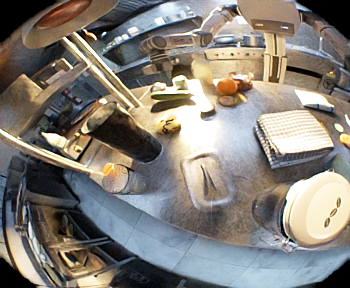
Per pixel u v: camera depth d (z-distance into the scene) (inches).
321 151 5.75
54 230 34.85
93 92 137.44
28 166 46.97
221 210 8.72
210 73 16.20
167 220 9.60
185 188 10.85
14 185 38.45
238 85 14.83
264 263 16.70
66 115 47.72
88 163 18.03
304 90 11.33
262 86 14.56
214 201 9.30
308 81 29.89
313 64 18.67
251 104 13.42
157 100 19.73
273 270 12.58
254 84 15.33
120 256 32.17
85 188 60.68
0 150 37.40
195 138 13.48
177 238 33.11
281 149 7.07
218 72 49.77
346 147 5.49
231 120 13.16
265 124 9.04
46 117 63.15
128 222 41.74
